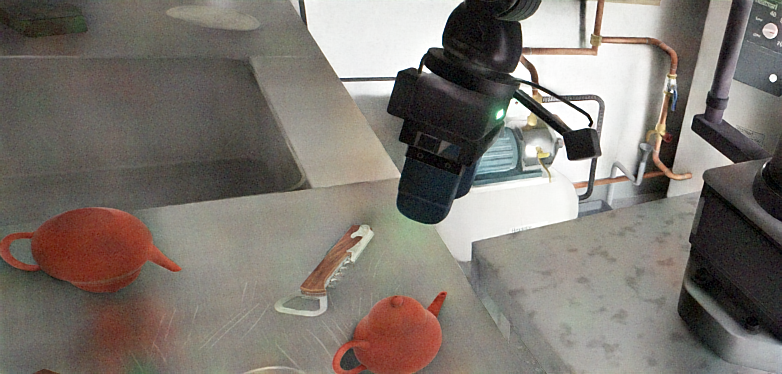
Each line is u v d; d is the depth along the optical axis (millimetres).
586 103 2175
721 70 811
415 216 487
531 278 758
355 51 1613
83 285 524
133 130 897
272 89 883
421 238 725
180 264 602
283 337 570
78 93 836
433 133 459
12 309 519
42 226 503
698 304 744
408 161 469
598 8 1901
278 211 695
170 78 889
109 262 514
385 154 836
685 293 759
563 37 1970
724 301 756
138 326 538
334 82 944
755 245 705
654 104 2381
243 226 663
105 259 511
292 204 710
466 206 1749
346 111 891
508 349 632
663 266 851
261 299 596
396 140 1819
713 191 740
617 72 2183
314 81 931
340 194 747
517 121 1808
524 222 1863
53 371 472
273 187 970
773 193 688
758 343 718
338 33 1565
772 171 700
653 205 966
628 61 2186
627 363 693
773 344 720
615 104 2260
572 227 862
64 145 858
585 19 1983
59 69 811
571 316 726
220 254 625
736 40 789
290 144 800
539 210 1888
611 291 780
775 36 1859
